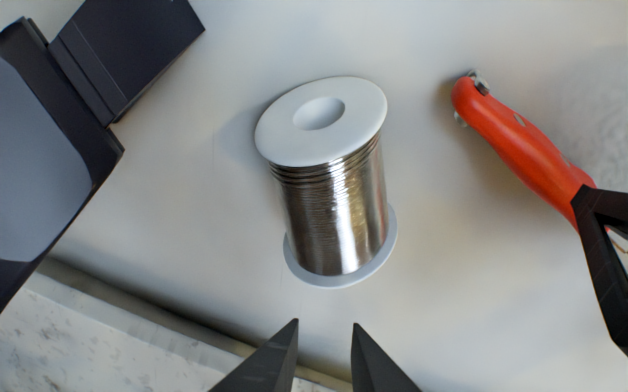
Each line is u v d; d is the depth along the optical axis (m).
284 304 0.362
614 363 0.343
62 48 0.194
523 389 0.376
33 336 0.362
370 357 0.106
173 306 0.388
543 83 0.235
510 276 0.311
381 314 0.351
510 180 0.271
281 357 0.103
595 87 0.230
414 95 0.253
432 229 0.300
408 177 0.282
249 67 0.260
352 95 0.230
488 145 0.261
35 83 0.174
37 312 0.340
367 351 0.109
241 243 0.334
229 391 0.089
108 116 0.210
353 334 0.122
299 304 0.359
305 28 0.243
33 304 0.335
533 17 0.218
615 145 0.245
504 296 0.321
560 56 0.226
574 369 0.353
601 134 0.244
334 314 0.359
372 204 0.224
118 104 0.212
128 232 0.349
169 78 0.271
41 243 0.185
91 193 0.192
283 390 0.105
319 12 0.237
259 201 0.311
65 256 0.380
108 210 0.340
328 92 0.240
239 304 0.371
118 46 0.211
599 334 0.328
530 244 0.293
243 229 0.327
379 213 0.232
